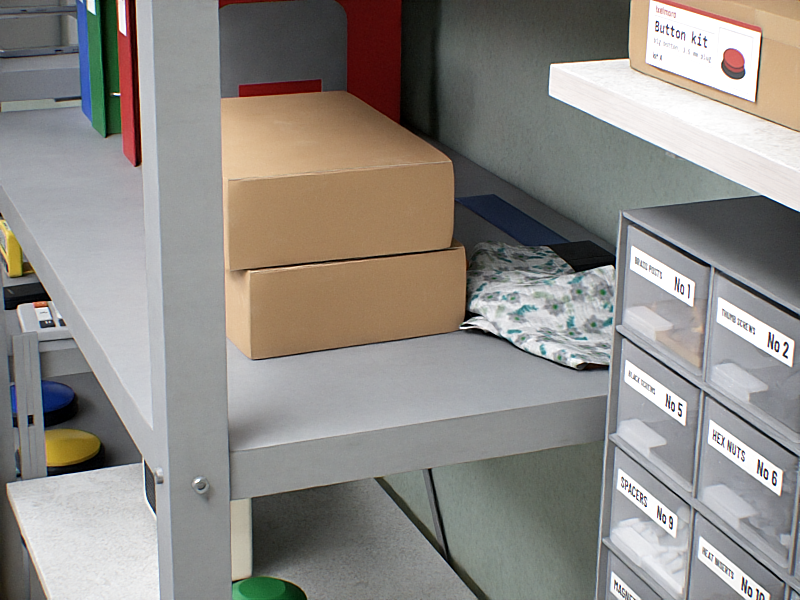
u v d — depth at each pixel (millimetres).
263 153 1096
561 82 901
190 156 874
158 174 871
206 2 850
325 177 1055
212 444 936
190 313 904
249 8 1411
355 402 1014
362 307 1093
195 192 882
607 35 1299
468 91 1562
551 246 1283
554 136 1405
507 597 1615
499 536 1616
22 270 2070
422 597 1622
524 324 1107
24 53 1795
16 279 2067
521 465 1547
